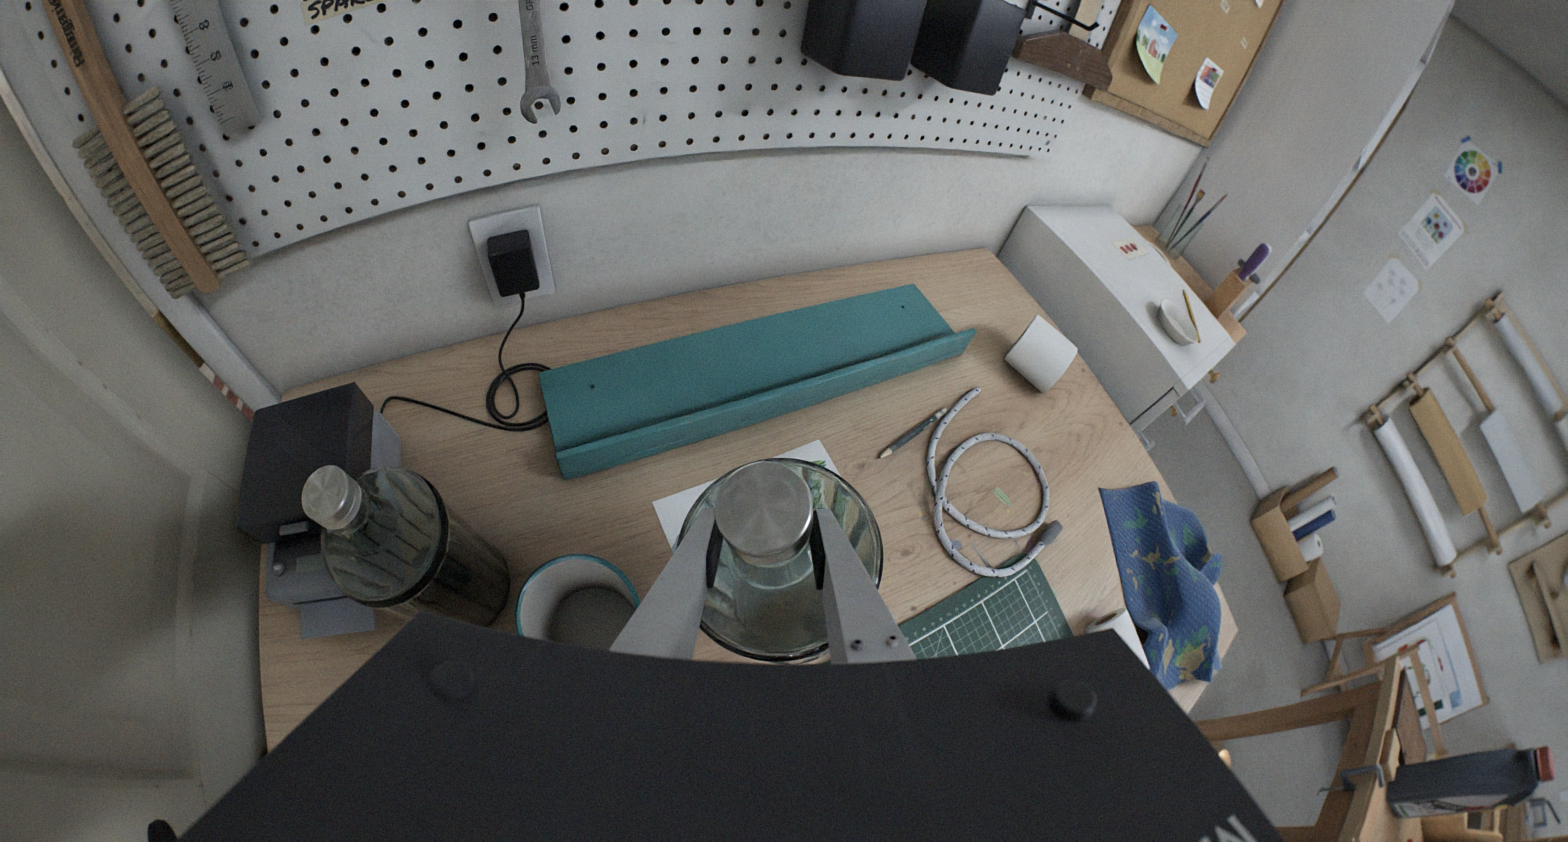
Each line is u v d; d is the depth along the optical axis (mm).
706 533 144
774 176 474
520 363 495
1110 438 479
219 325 347
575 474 413
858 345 520
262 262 327
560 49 286
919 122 433
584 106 330
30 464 121
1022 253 680
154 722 158
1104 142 563
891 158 495
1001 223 664
